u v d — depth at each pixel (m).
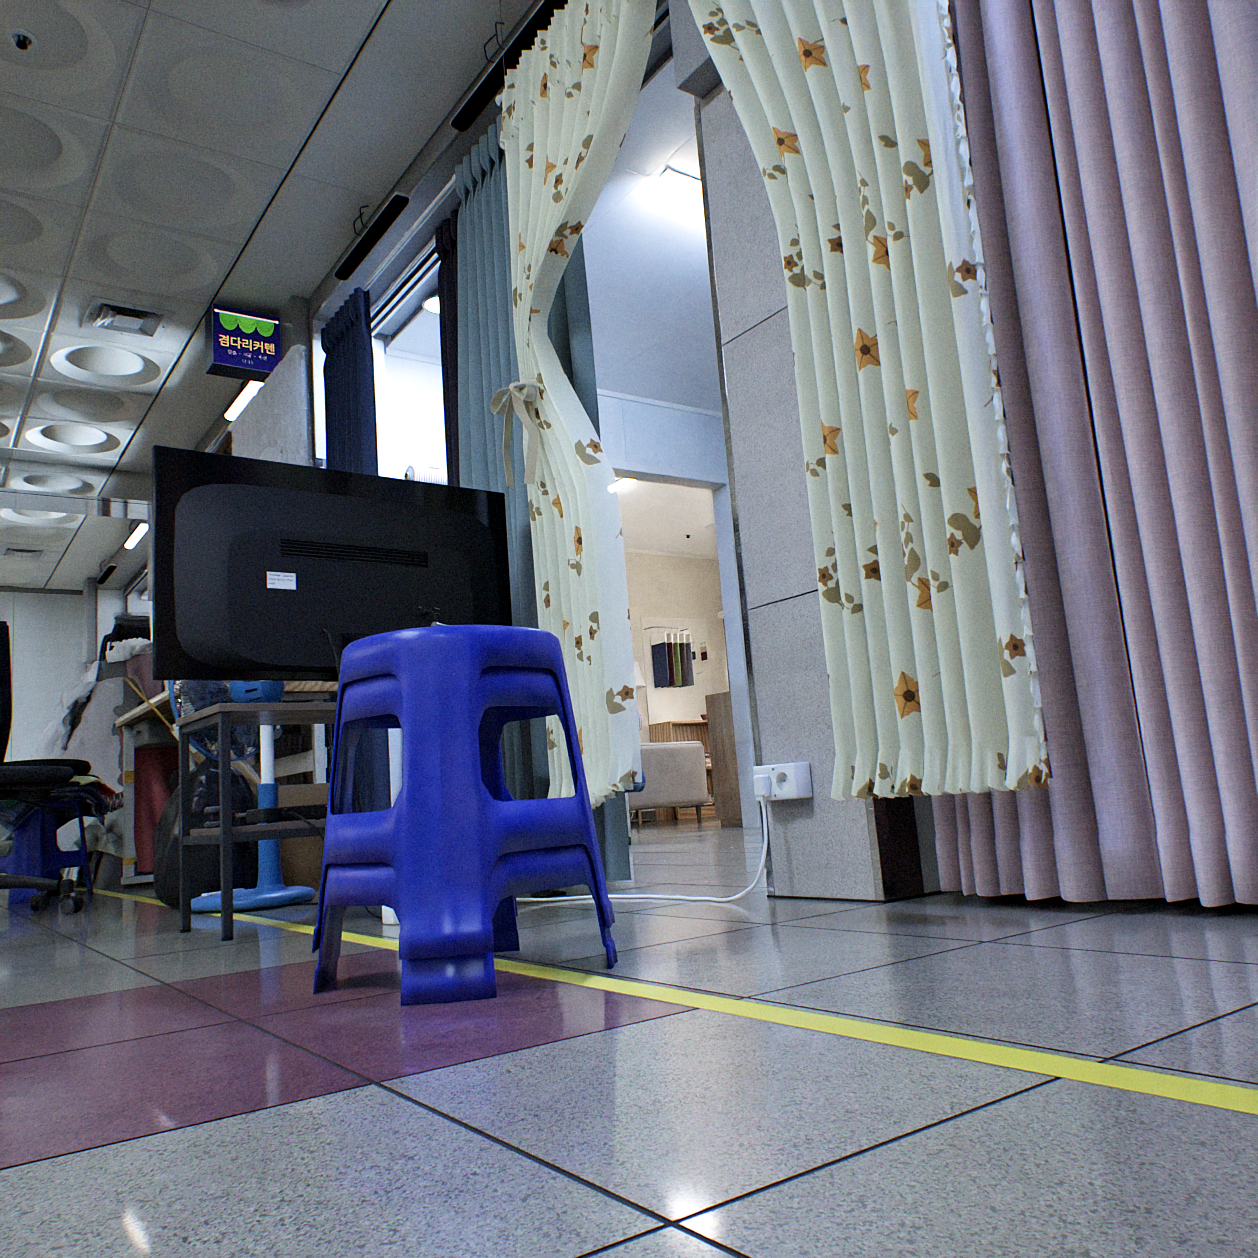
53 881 3.329
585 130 2.678
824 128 1.945
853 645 1.846
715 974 1.349
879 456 1.831
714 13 2.264
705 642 10.058
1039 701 1.579
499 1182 0.664
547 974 1.444
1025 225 1.758
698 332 5.243
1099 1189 0.582
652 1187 0.636
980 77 1.872
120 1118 0.881
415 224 3.991
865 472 1.866
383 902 1.346
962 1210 0.568
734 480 2.354
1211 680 1.503
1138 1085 0.757
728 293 2.394
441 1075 0.942
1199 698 1.549
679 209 4.123
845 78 1.917
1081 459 1.693
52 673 10.064
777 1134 0.714
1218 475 1.519
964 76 1.880
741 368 2.349
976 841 1.816
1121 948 1.312
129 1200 0.682
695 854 3.919
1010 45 1.805
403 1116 0.824
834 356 1.902
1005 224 1.836
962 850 1.850
